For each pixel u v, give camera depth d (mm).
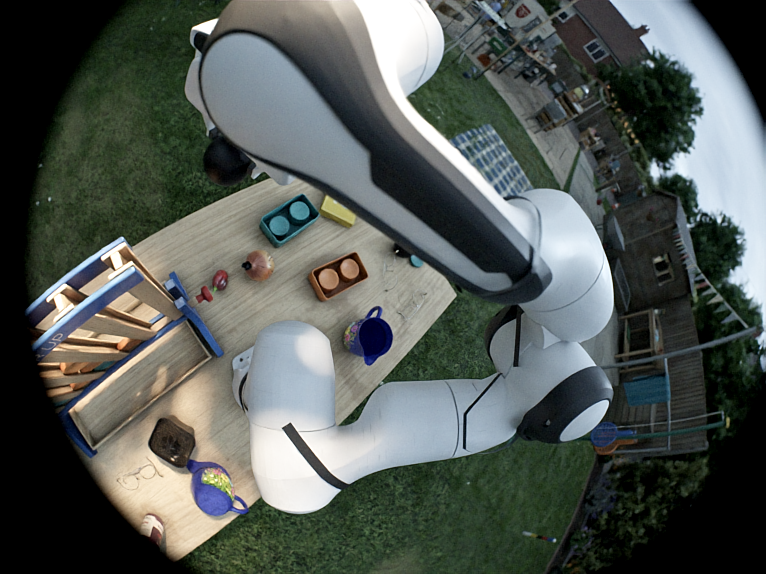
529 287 160
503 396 287
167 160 983
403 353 788
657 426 2539
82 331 295
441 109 2652
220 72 75
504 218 133
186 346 454
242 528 650
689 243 4122
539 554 1472
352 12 75
